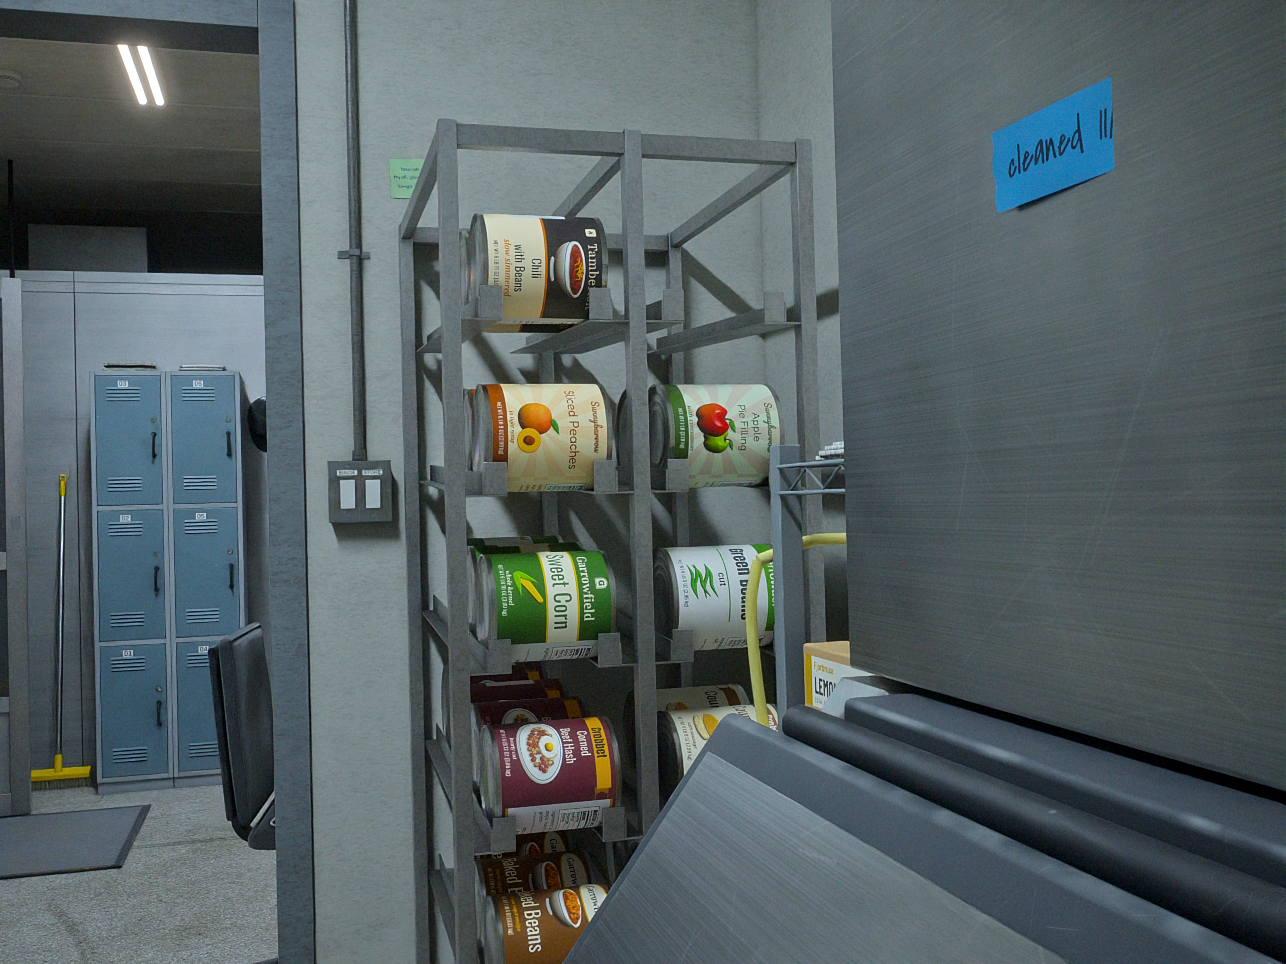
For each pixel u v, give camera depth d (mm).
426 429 2379
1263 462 269
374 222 2362
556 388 1771
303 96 2332
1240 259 275
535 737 1744
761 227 2574
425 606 2370
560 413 1737
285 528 2292
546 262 1730
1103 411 322
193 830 4612
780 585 1271
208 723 5356
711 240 2545
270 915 3622
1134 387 310
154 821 4763
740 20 2573
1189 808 267
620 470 2022
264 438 5868
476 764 1902
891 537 438
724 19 2564
